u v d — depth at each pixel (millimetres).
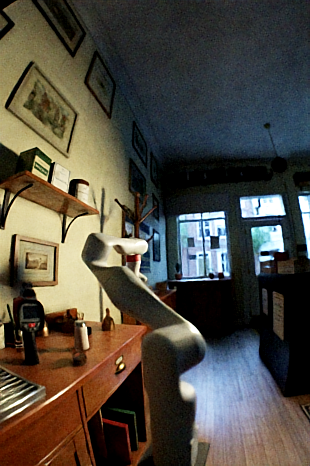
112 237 660
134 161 2438
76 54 1096
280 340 1446
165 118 2733
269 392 1260
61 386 356
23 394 285
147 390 290
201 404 1259
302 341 1210
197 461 251
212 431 927
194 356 290
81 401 415
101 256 588
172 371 259
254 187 3861
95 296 1369
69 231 1147
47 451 248
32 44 671
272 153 3564
